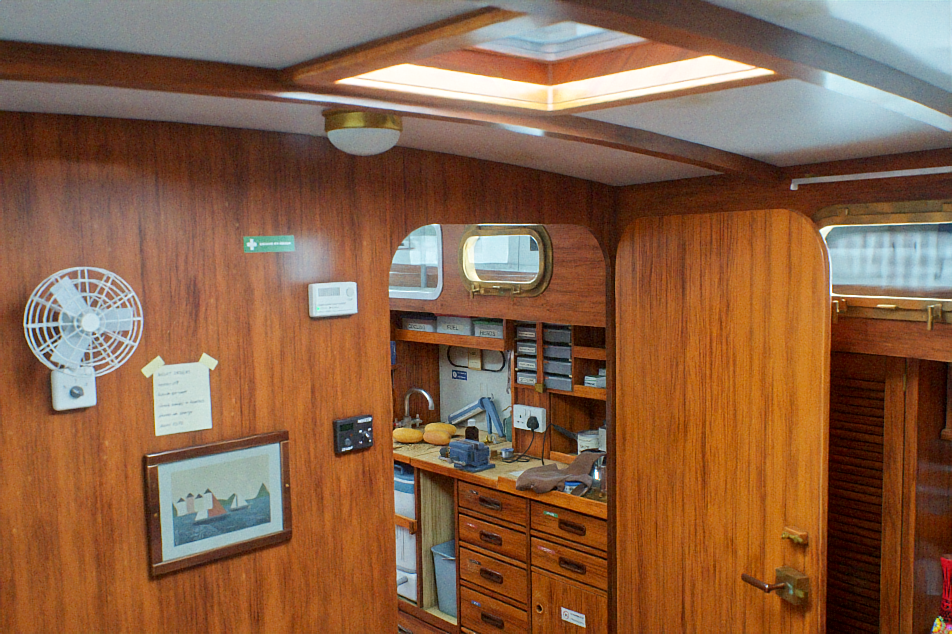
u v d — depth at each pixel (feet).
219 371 5.692
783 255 6.120
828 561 7.185
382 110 4.322
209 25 3.035
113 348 5.225
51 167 4.939
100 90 4.254
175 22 2.975
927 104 4.152
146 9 2.794
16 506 4.908
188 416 5.558
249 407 5.851
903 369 6.623
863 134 5.493
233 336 5.745
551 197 7.734
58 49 3.235
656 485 7.807
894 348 6.143
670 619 7.700
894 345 6.141
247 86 3.753
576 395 10.372
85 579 5.185
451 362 12.945
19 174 4.830
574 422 11.120
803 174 6.652
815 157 6.355
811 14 3.063
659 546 7.810
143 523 5.404
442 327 11.978
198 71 3.602
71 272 5.041
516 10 2.498
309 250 6.099
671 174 7.477
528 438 11.084
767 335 6.318
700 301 7.057
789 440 6.155
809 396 5.947
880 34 3.338
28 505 4.950
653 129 5.600
